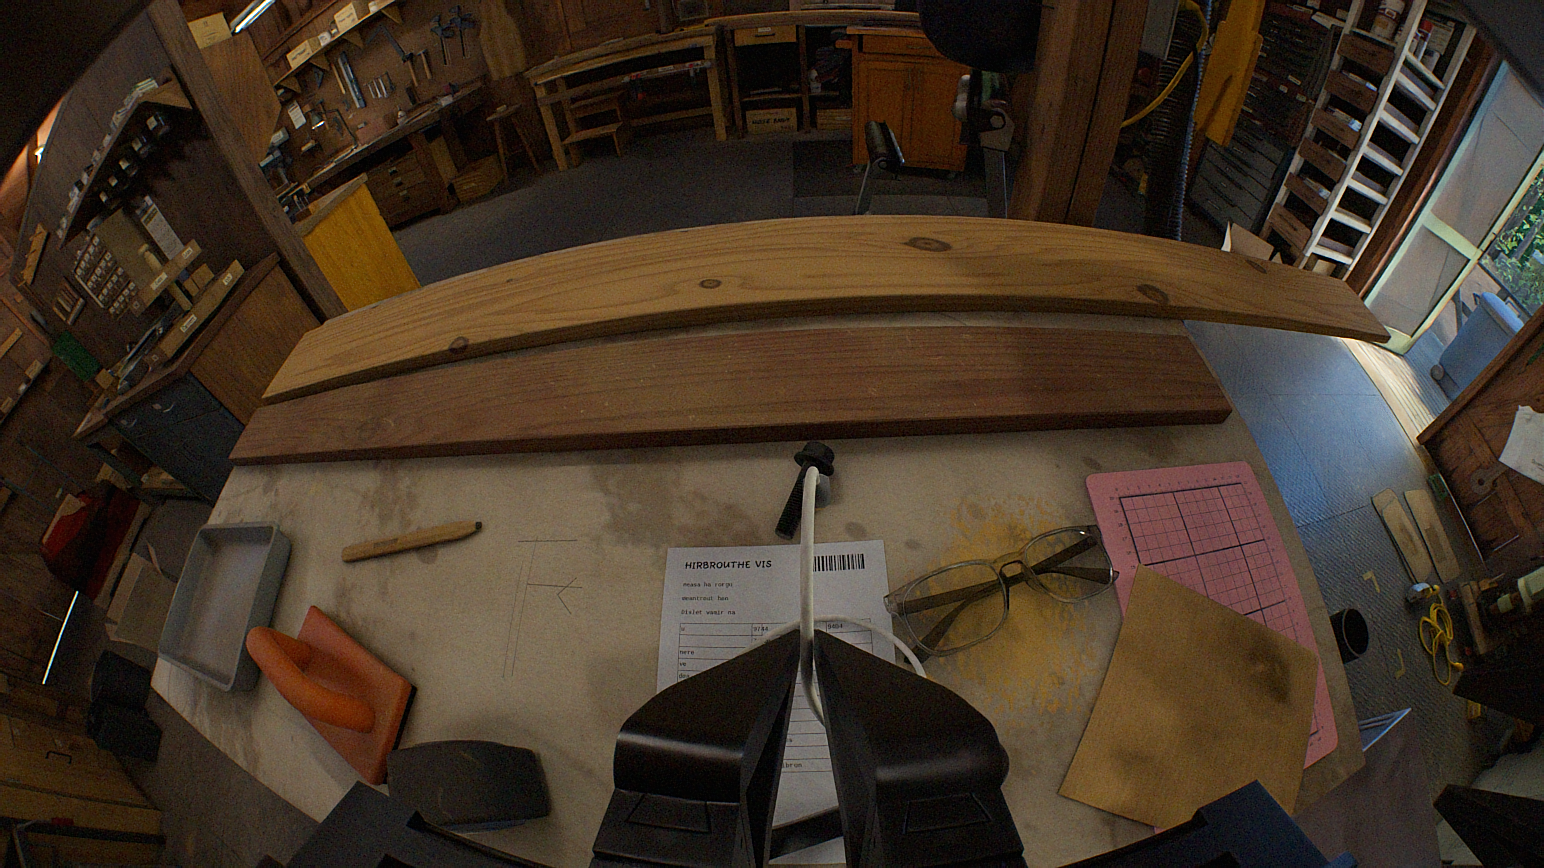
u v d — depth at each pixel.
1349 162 1.038
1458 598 0.744
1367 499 1.105
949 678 0.227
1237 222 1.968
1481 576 0.742
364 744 0.171
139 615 0.640
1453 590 0.738
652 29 2.514
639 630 0.247
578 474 0.310
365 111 2.319
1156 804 0.164
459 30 2.067
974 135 0.522
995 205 0.711
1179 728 0.187
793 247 0.427
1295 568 0.233
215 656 0.187
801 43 2.416
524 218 2.522
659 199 2.421
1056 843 0.166
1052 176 0.475
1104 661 0.222
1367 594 0.894
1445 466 1.057
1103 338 0.346
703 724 0.065
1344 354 1.622
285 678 0.138
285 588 0.243
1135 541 0.261
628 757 0.057
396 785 0.127
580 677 0.229
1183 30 0.311
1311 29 0.961
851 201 2.263
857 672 0.093
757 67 2.872
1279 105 1.394
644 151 3.010
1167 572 0.246
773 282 0.394
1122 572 0.250
